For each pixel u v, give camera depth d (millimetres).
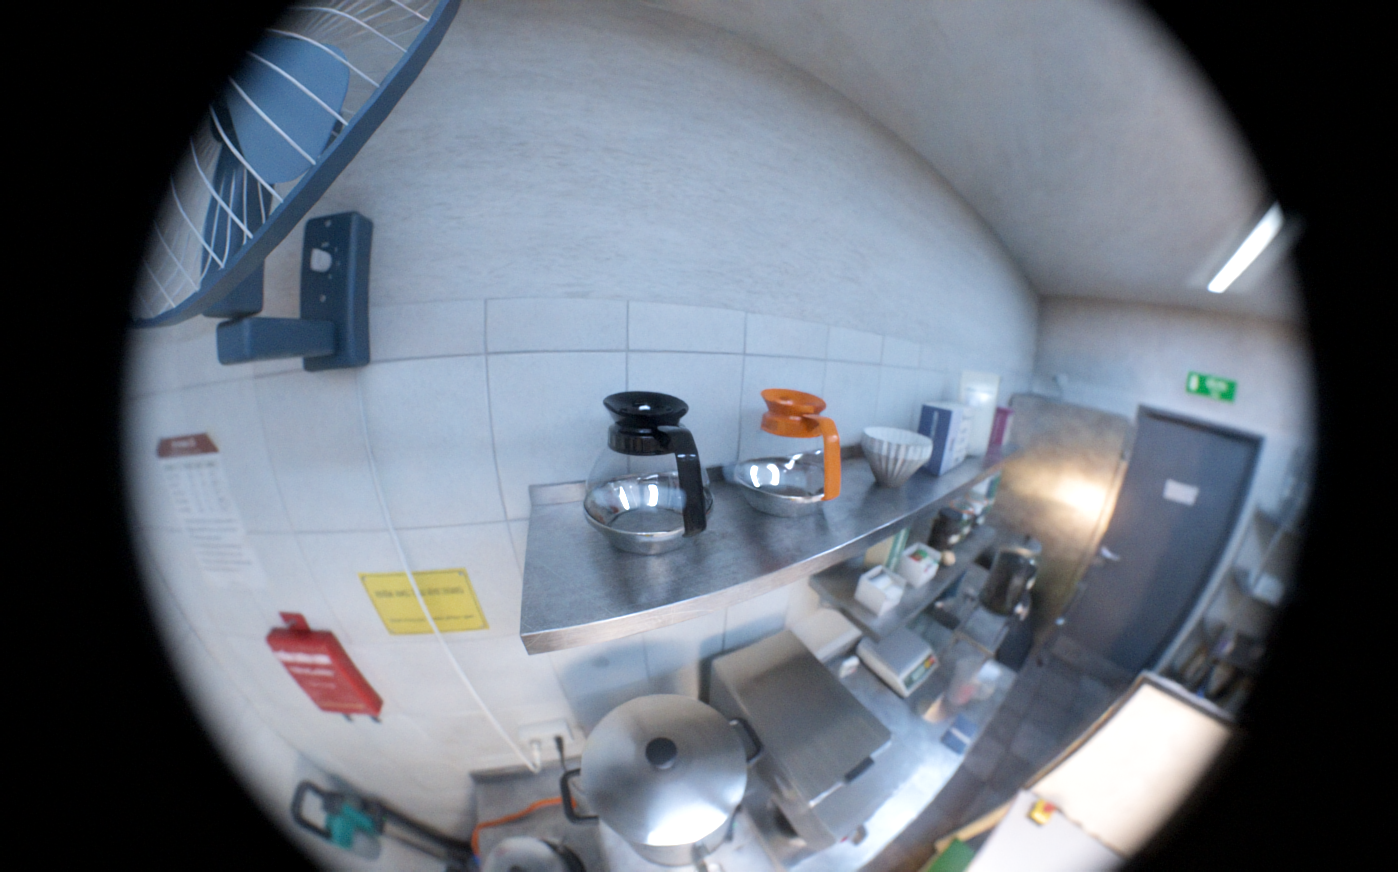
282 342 133
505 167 301
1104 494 898
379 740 309
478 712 434
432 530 360
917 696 806
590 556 326
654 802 231
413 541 346
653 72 339
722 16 317
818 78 461
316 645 227
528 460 415
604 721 343
